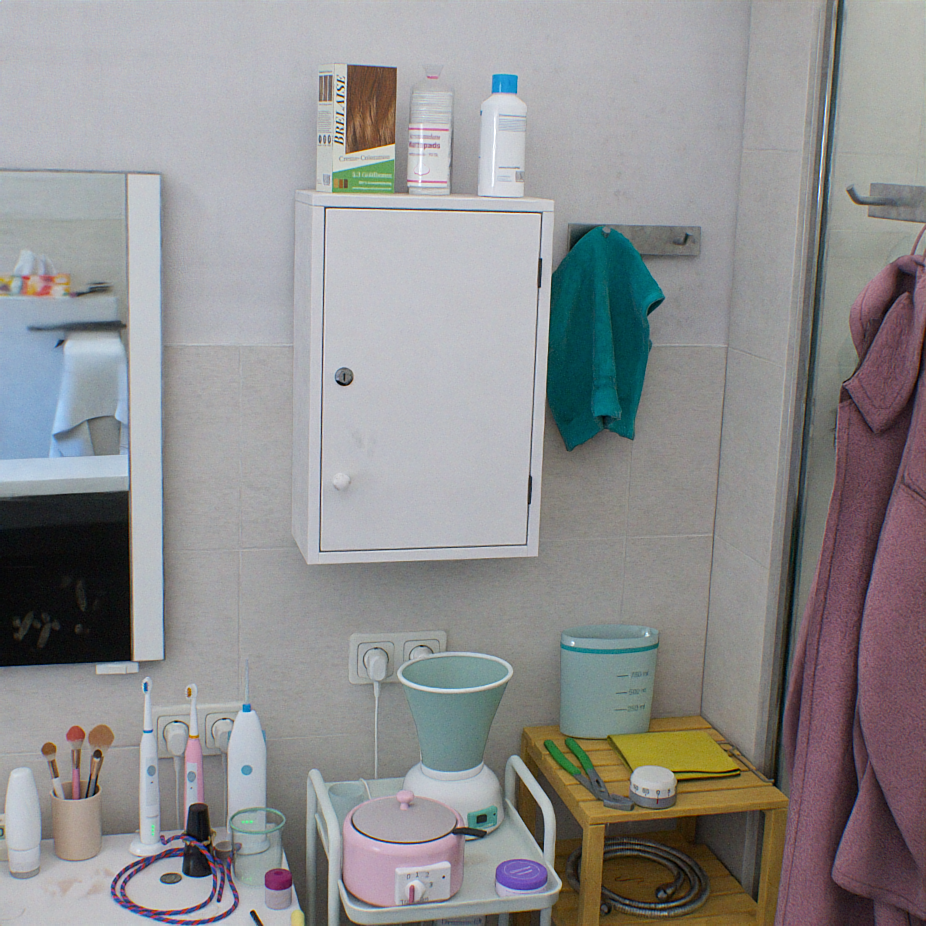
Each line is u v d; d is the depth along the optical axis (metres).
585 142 2.166
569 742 2.230
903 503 1.653
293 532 2.149
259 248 2.083
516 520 2.078
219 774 2.229
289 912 1.960
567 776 2.134
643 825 2.430
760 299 2.166
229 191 2.056
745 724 2.242
